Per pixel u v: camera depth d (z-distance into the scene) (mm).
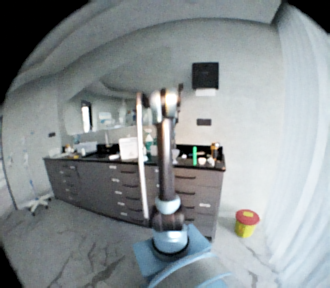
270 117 1264
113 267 1076
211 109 1379
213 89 1234
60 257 997
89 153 1657
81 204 1760
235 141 1451
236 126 1389
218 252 1306
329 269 394
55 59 997
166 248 593
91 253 1174
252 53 1036
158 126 502
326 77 441
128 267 1104
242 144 1445
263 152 1421
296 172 947
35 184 1800
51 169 1701
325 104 526
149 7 688
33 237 1071
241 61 1105
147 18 896
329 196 526
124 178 1350
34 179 1768
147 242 723
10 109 841
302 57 590
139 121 442
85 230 1474
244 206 1723
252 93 1217
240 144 1451
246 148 1451
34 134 1582
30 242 967
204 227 1359
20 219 1243
